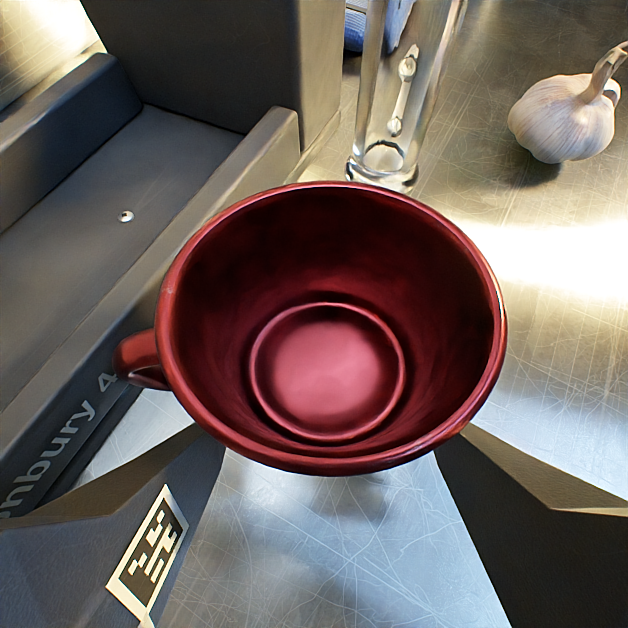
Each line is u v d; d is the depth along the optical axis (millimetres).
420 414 99
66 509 67
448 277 109
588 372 164
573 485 71
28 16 227
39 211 188
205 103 200
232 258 114
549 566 65
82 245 179
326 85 189
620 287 183
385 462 75
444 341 118
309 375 159
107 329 125
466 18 289
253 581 130
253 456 76
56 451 124
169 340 86
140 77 203
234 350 145
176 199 192
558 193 210
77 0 247
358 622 125
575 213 204
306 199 110
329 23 164
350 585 130
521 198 208
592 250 193
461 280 103
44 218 186
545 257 191
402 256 124
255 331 166
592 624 57
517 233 198
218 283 115
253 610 127
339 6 165
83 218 186
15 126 168
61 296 166
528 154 224
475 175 216
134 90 215
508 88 251
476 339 93
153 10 162
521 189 211
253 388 158
